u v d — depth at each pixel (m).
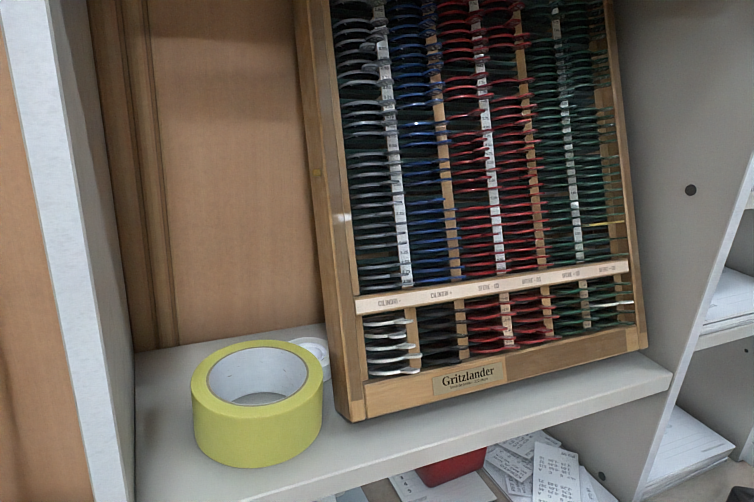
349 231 0.424
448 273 0.468
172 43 0.425
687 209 0.504
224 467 0.374
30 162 0.221
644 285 0.557
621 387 0.504
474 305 0.464
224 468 0.373
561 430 0.700
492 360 0.461
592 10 0.530
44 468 0.517
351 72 0.418
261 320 0.560
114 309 0.346
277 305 0.561
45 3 0.204
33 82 0.211
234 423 0.359
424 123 0.440
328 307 0.427
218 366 0.416
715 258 0.484
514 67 0.510
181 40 0.427
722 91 0.463
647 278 0.553
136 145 0.445
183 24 0.423
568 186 0.517
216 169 0.479
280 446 0.375
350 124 0.420
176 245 0.489
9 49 0.204
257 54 0.456
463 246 0.466
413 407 0.453
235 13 0.437
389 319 0.449
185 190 0.474
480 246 0.461
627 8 0.543
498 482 0.629
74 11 0.295
